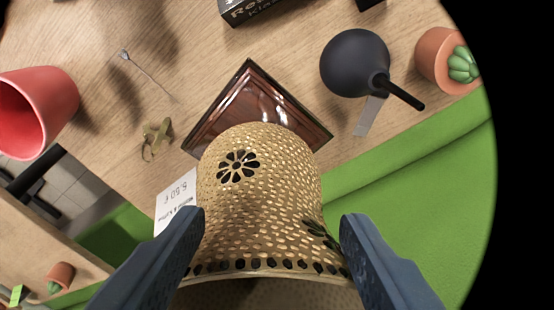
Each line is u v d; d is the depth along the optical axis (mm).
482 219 425
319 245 109
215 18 249
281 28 249
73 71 293
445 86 211
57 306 1560
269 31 252
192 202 332
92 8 247
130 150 360
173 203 364
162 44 268
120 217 883
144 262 75
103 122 335
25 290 761
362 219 95
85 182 1424
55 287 535
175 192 374
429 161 618
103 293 62
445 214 500
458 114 544
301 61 268
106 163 379
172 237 90
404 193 612
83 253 567
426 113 286
